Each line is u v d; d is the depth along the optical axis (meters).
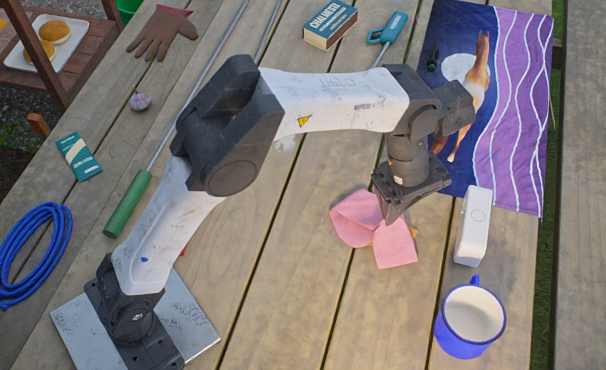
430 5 1.272
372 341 0.834
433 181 0.805
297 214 0.960
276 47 1.195
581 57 1.618
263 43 1.189
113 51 1.639
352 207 0.951
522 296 0.874
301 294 0.877
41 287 1.219
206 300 0.872
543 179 1.004
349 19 1.202
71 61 1.907
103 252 0.920
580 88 1.549
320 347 0.829
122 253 0.695
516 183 0.992
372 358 0.820
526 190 0.982
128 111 1.506
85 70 1.910
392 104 0.643
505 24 1.232
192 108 0.596
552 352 1.146
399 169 0.785
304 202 0.973
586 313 1.181
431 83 1.131
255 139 0.553
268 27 1.217
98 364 0.799
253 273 0.922
